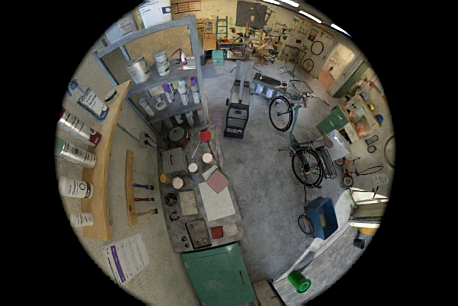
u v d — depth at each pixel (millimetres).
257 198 1685
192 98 967
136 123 717
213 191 887
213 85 2716
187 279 608
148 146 865
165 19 305
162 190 864
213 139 1072
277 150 2029
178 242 702
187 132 993
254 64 3410
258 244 1387
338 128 1642
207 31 2409
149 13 233
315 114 2540
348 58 2705
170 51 661
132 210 449
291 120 1611
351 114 1301
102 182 226
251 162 1919
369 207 1127
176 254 692
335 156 1427
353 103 1309
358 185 1485
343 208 1545
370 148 1157
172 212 799
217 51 2957
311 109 2607
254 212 1596
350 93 3014
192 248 692
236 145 2034
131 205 456
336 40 1701
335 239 1290
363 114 1175
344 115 1424
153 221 624
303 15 1805
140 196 588
